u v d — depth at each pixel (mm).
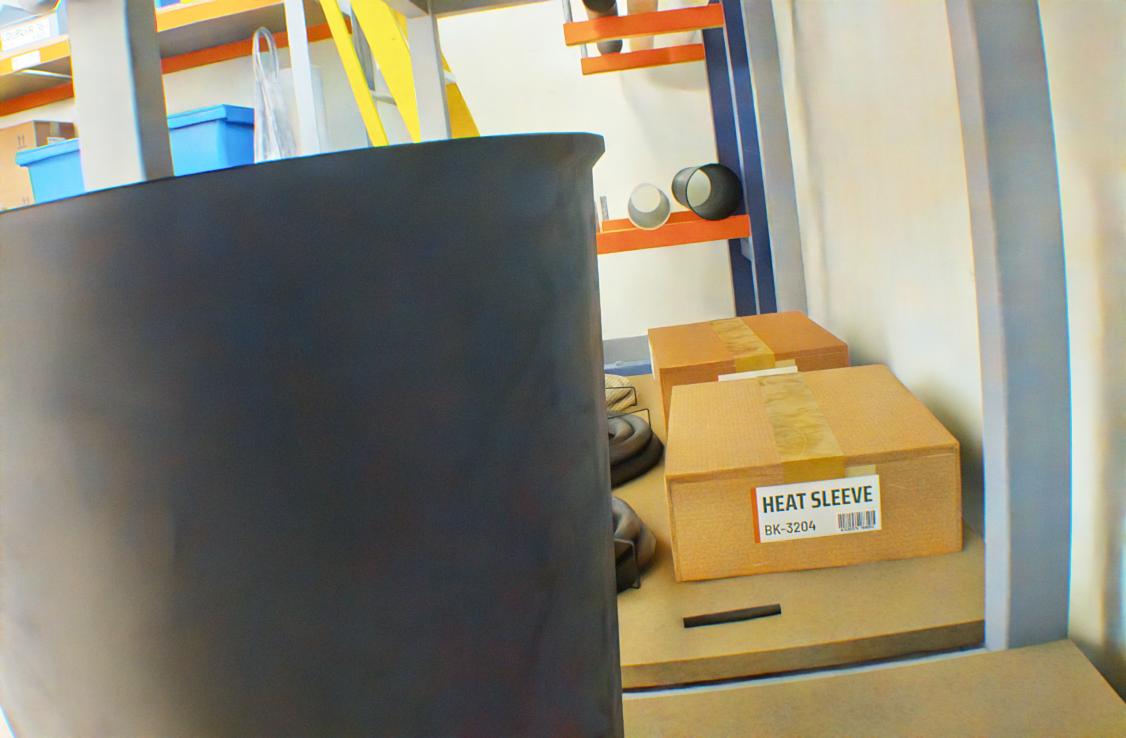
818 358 1180
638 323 2665
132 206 207
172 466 225
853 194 1310
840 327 1534
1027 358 555
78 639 238
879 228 1185
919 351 1065
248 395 227
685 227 1861
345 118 2616
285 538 236
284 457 232
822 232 1589
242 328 224
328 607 243
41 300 214
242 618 237
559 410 290
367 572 247
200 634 236
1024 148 534
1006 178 537
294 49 2041
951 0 549
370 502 245
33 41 2083
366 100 2068
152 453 224
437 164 239
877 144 1133
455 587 262
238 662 239
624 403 1390
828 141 1431
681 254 2626
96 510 227
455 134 2533
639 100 2561
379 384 241
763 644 654
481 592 268
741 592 743
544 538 287
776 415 892
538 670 289
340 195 229
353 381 238
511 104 2584
